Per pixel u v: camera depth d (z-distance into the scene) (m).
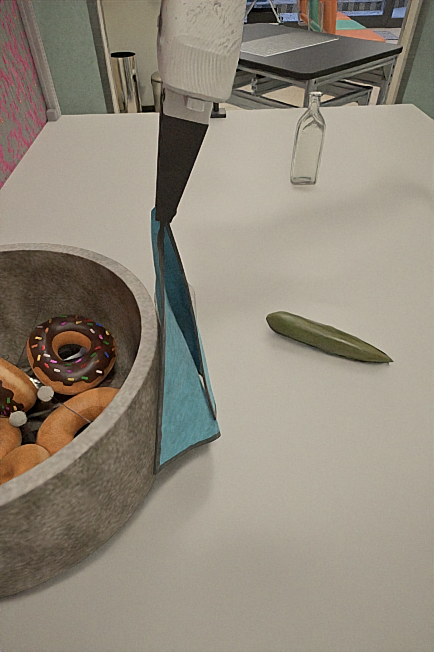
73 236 0.794
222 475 0.443
